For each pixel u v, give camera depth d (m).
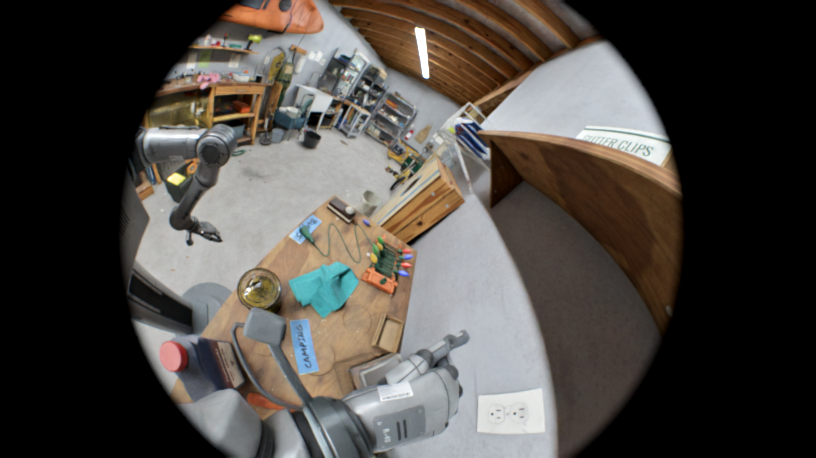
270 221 1.172
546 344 0.147
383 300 0.517
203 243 0.644
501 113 0.887
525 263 0.271
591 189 0.101
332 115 3.009
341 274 0.477
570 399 0.064
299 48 1.115
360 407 0.066
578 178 0.117
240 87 0.700
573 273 0.168
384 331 0.441
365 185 2.565
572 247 0.188
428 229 0.868
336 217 0.617
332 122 3.146
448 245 0.593
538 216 0.294
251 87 0.817
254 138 1.394
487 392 0.166
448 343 0.133
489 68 1.396
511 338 0.205
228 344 0.159
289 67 1.254
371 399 0.072
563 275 0.183
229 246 0.803
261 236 1.044
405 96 4.014
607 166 0.059
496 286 0.306
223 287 0.620
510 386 0.146
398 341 0.418
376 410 0.066
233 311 0.219
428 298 0.497
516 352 0.180
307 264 0.426
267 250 1.024
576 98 0.248
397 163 4.443
